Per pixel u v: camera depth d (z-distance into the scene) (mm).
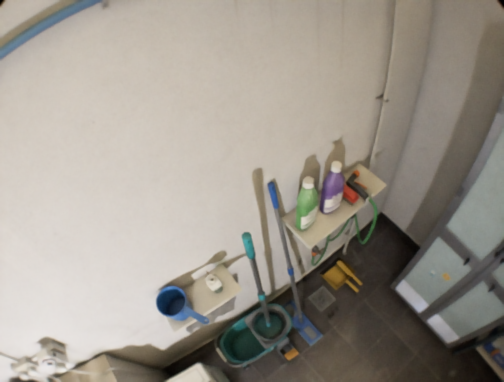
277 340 1517
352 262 2027
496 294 898
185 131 646
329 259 2049
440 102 1196
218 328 1648
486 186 805
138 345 1194
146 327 1122
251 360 1438
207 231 945
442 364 1383
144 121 563
